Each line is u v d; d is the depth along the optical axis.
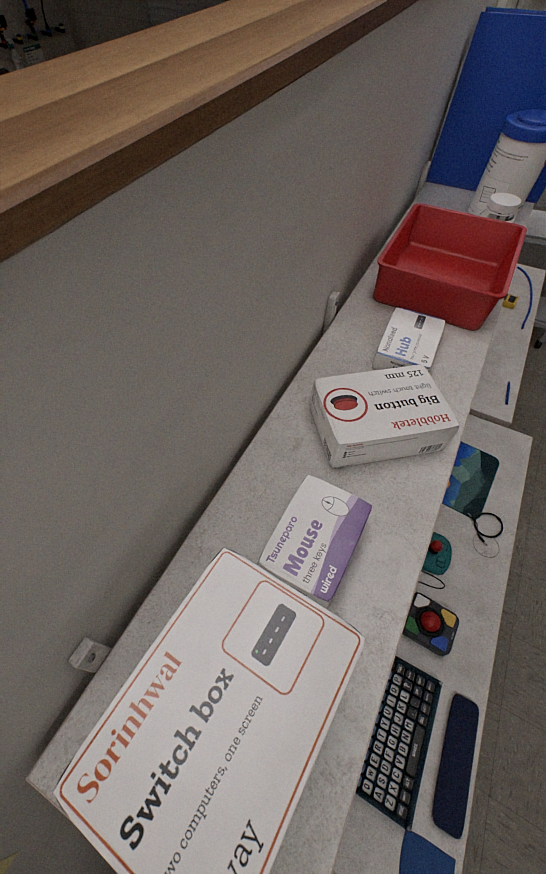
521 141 0.778
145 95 0.227
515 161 0.801
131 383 0.283
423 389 0.538
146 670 0.255
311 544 0.423
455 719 1.028
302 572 0.406
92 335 0.231
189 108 0.221
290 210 0.402
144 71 0.254
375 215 0.736
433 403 0.524
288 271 0.464
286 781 0.224
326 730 0.237
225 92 0.240
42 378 0.212
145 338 0.277
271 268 0.418
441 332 0.638
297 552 0.418
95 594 0.360
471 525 1.349
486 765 1.565
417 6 0.492
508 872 1.410
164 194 0.237
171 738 0.235
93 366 0.243
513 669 1.747
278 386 0.618
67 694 0.391
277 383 0.607
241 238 0.338
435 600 1.211
